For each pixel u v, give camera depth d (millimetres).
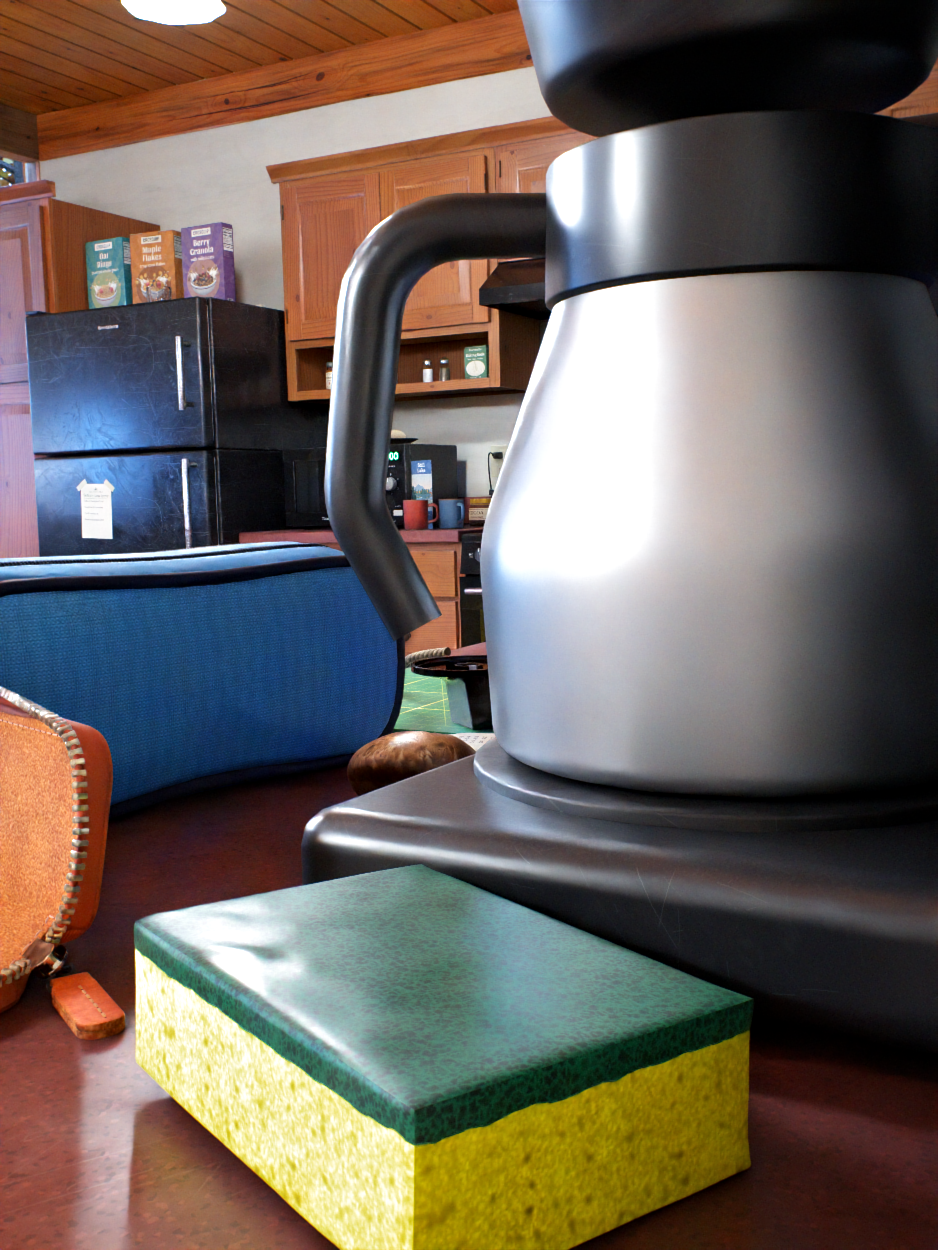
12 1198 218
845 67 317
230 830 453
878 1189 213
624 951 238
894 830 289
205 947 237
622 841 286
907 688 296
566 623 311
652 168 307
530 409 338
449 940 243
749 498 290
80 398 4529
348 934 246
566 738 316
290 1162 204
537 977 224
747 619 290
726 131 299
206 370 4291
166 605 474
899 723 297
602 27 311
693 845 281
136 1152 232
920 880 253
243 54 4816
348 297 359
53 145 5472
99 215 4962
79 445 4552
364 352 359
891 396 300
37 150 5508
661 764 301
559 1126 192
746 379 297
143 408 4400
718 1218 206
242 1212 211
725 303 302
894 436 297
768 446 292
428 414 4764
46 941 303
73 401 4545
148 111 5221
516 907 263
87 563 473
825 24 298
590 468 309
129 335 4397
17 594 433
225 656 490
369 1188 185
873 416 297
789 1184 215
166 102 5175
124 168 5319
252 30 4573
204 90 5083
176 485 4366
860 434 295
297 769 529
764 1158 224
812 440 292
